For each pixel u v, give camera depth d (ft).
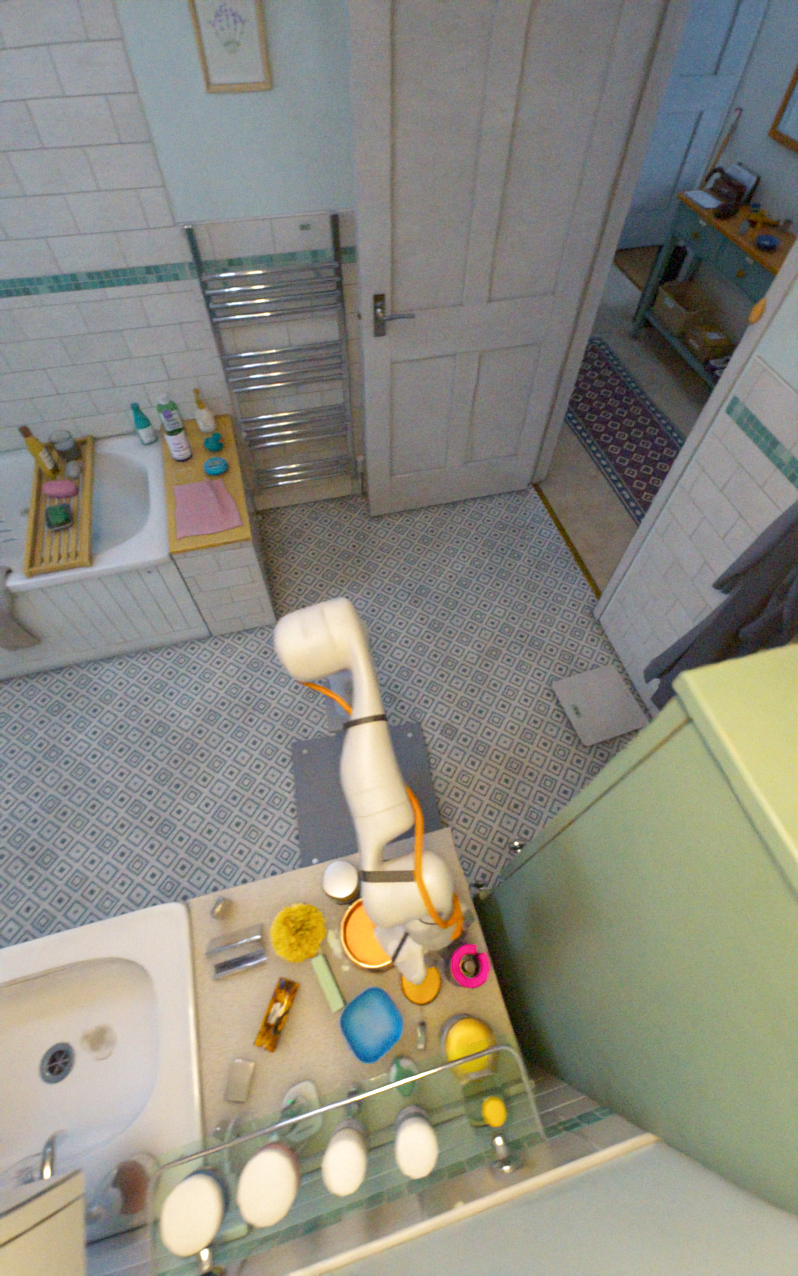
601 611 8.041
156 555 6.371
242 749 7.035
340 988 3.394
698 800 1.283
